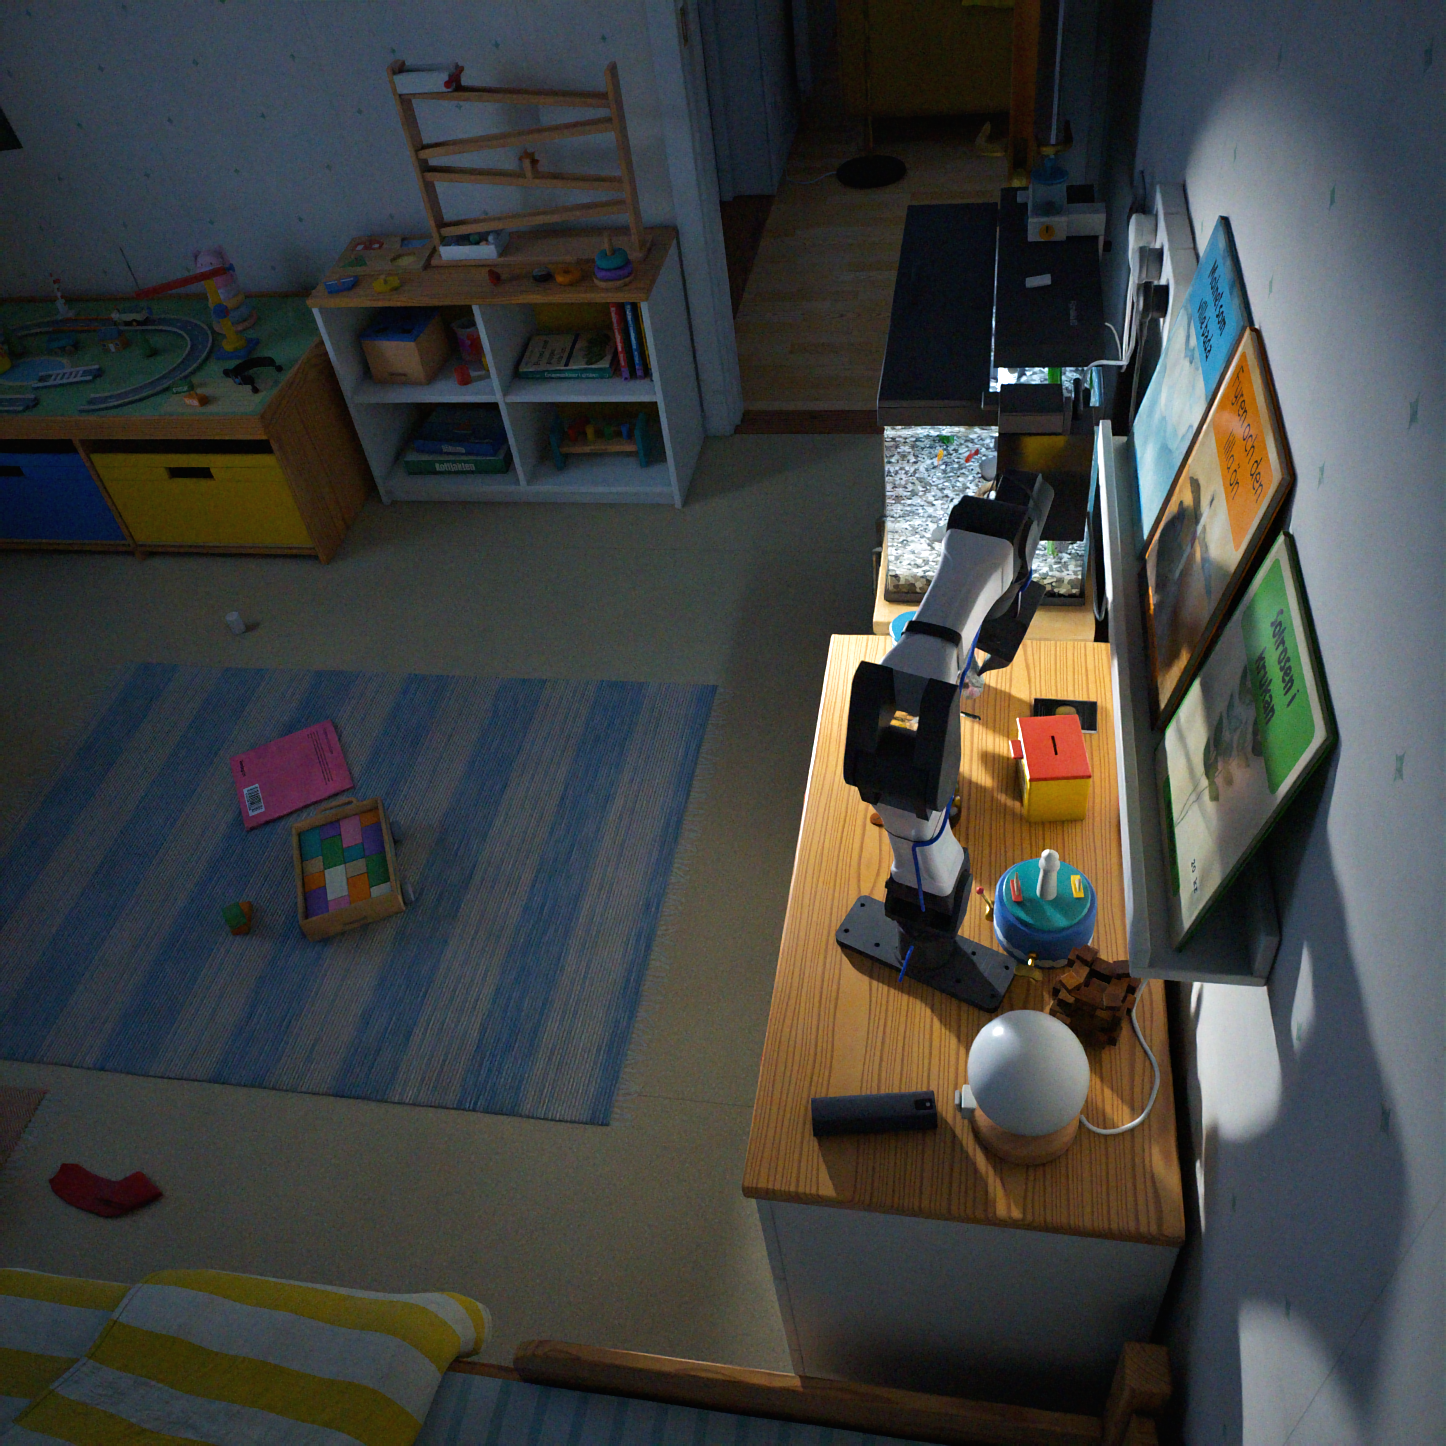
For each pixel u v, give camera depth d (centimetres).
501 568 329.3
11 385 330.9
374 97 310.8
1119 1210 119.5
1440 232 64.4
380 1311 158.1
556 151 313.0
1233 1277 103.4
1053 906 136.1
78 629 329.8
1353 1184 72.5
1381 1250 67.3
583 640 305.6
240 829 272.7
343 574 334.7
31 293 367.9
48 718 305.9
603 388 321.3
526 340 338.3
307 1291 162.9
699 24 430.9
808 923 146.3
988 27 451.7
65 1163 220.4
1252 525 97.3
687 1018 228.7
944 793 110.8
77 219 348.2
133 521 339.0
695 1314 192.2
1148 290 143.4
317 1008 238.1
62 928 258.2
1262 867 95.9
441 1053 228.4
